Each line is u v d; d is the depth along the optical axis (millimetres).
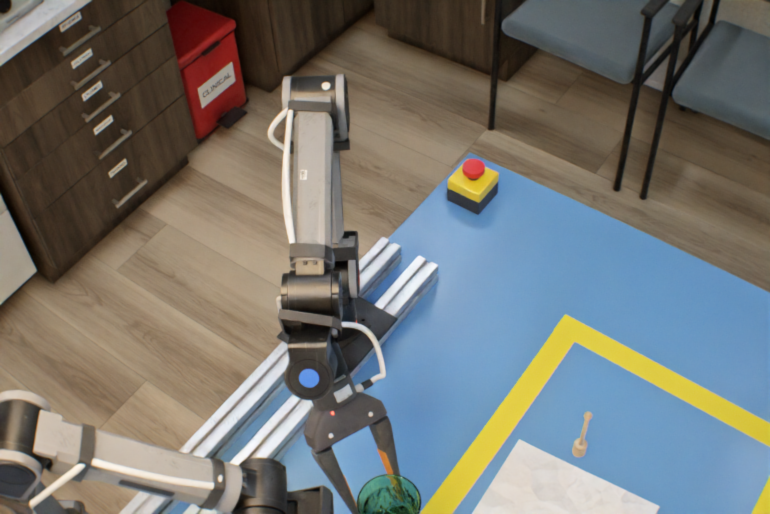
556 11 2738
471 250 1630
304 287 1119
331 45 3423
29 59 2186
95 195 2611
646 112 3108
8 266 2532
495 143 3031
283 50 3079
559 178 2914
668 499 1297
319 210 1160
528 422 1398
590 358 1469
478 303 1553
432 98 3194
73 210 2558
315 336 1097
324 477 1353
